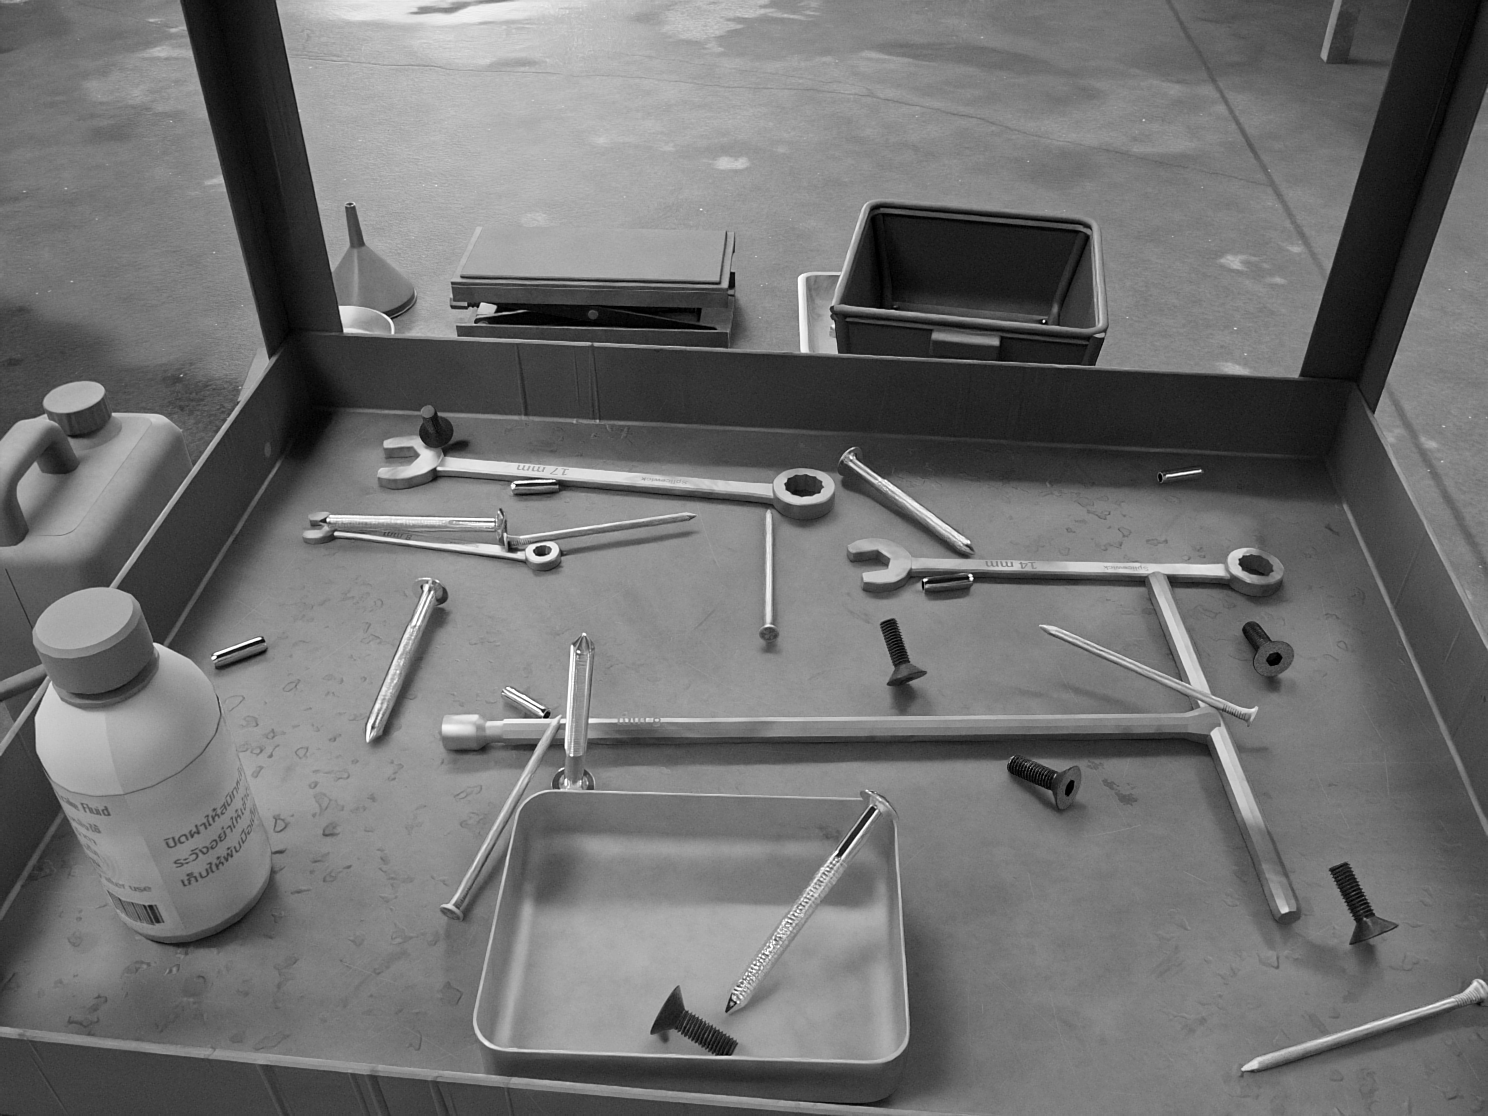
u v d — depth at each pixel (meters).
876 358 0.651
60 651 0.368
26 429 0.949
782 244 1.831
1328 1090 0.399
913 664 0.547
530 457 0.663
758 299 1.705
